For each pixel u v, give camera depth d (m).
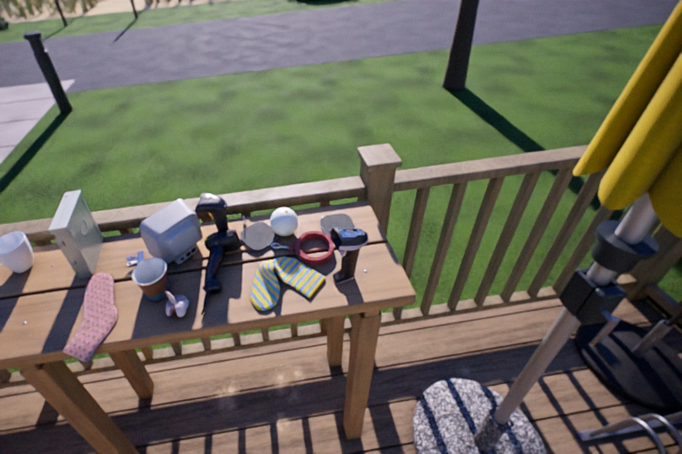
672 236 1.583
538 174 1.264
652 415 1.199
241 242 1.053
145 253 1.051
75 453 1.462
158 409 1.571
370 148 1.177
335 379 1.617
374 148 1.175
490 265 1.568
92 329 0.855
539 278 1.656
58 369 0.956
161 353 1.639
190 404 1.578
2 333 0.874
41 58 3.835
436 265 1.494
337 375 1.639
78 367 1.615
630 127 0.594
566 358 1.616
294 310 0.865
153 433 1.498
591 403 1.468
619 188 0.589
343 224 1.077
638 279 1.753
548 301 1.845
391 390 1.563
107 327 0.857
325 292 0.900
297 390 1.591
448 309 1.709
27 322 0.893
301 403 1.548
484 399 1.460
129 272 0.998
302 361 1.692
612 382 1.497
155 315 0.883
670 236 1.591
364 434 1.441
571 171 1.276
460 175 1.196
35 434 1.528
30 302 0.941
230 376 1.661
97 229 1.080
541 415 1.448
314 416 1.511
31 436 1.523
